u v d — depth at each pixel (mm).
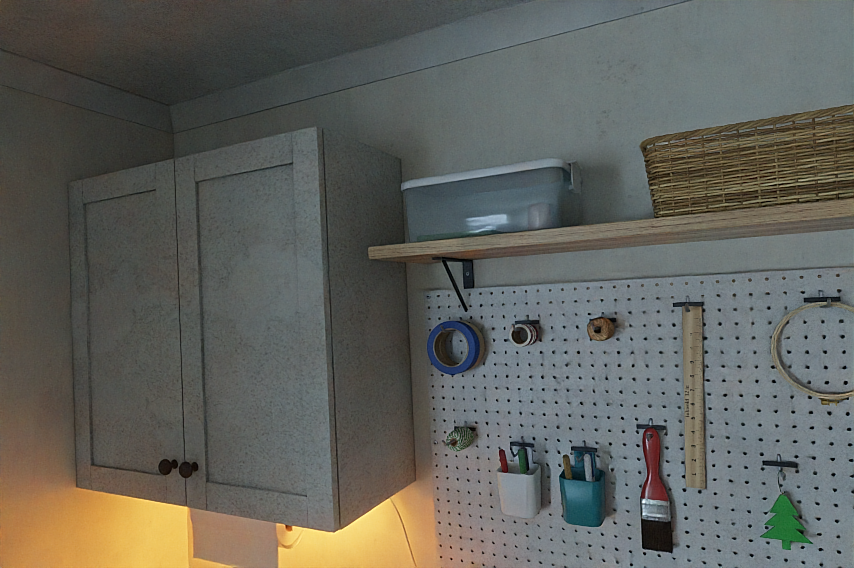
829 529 932
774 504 944
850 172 810
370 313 1174
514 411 1178
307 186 1057
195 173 1193
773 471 968
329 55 1346
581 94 1145
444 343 1242
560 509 1133
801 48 975
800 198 802
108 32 1185
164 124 1649
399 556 1331
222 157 1157
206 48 1279
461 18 1199
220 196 1170
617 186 1112
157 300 1256
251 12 1133
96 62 1322
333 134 1093
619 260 1110
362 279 1155
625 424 1078
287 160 1079
